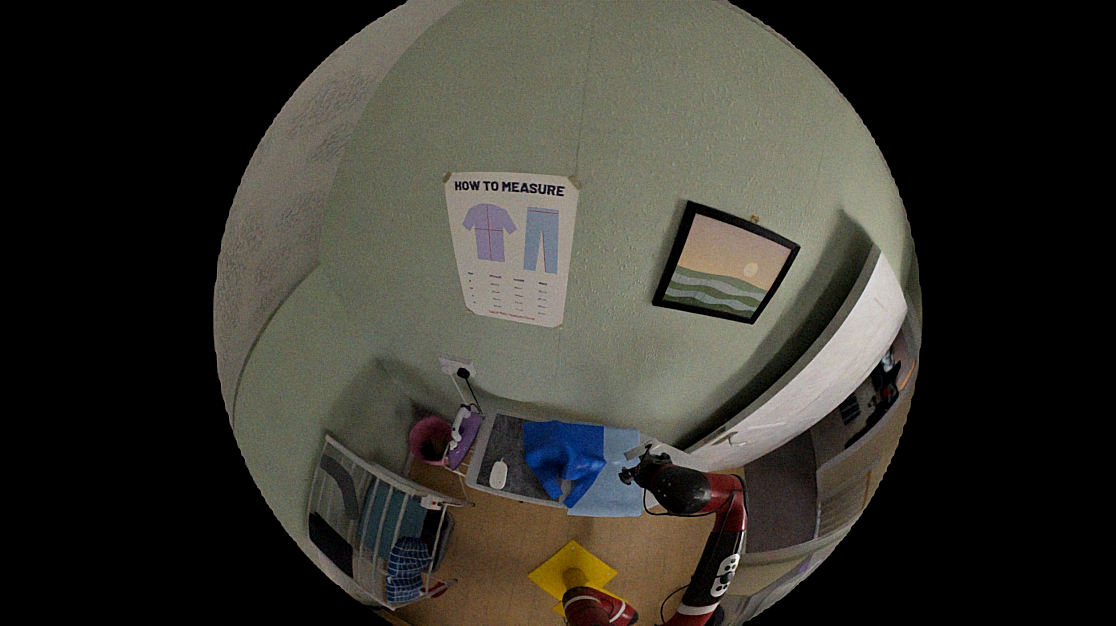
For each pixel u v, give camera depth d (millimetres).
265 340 358
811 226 345
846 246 326
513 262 562
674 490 320
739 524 255
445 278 628
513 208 467
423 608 450
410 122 328
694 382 811
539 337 744
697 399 897
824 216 312
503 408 1199
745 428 810
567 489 798
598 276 561
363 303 777
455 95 297
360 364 973
